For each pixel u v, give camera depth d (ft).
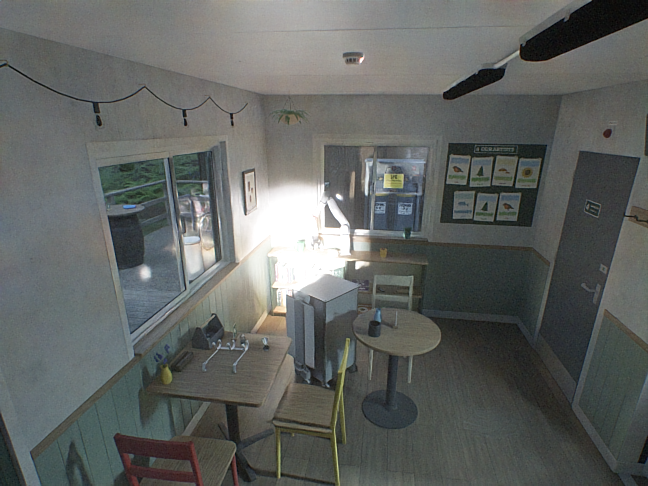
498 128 12.405
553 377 11.359
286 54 5.679
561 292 11.161
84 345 5.720
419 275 14.443
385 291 14.080
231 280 11.197
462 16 3.629
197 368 7.650
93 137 5.653
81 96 5.389
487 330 14.041
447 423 9.621
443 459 8.581
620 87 8.850
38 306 4.908
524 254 13.642
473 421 9.695
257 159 12.871
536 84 9.182
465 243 13.838
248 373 7.511
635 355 7.806
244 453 8.685
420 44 4.885
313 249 13.809
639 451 8.053
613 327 8.587
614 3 2.600
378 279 11.535
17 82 4.455
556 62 6.091
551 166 12.317
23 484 4.887
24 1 3.320
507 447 8.920
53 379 5.204
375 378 11.304
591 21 2.928
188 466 6.595
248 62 6.442
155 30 4.305
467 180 13.077
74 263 5.442
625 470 8.239
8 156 4.402
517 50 5.188
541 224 12.841
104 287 6.063
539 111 12.067
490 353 12.616
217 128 9.727
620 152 8.713
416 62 6.254
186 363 7.744
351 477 8.119
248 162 12.049
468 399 10.475
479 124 12.448
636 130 8.193
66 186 5.227
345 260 13.672
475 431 9.378
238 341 8.615
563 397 10.595
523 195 12.973
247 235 12.342
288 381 11.133
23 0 3.293
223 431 9.125
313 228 13.655
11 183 4.457
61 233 5.191
